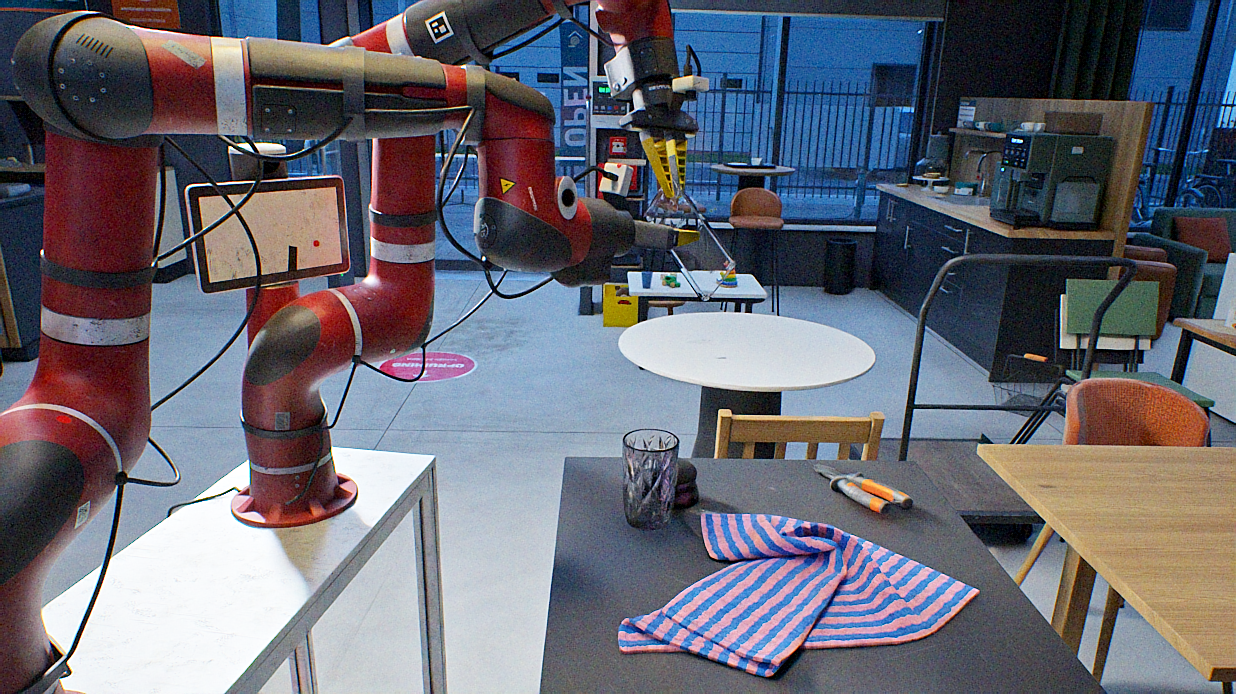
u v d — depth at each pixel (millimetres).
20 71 719
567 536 1172
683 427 4259
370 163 7016
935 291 2758
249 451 1416
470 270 7622
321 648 2526
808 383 2620
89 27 730
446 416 4311
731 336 3098
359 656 2495
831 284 7163
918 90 7053
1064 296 3448
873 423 2145
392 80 830
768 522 1145
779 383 2612
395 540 3132
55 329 926
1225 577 1609
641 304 4973
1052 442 4205
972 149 6693
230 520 1424
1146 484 1992
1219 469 2086
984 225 5081
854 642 955
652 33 1152
